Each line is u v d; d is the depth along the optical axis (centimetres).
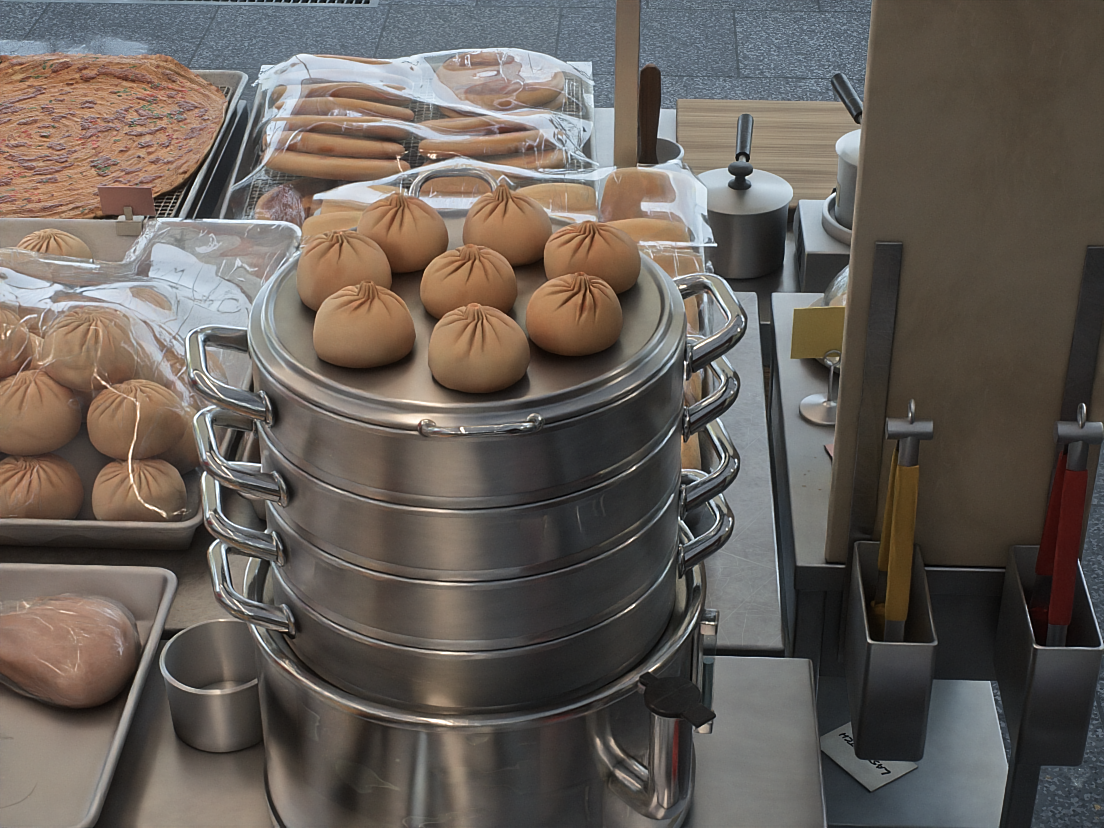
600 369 116.6
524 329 120.6
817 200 222.3
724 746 146.9
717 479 128.9
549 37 452.5
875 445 158.9
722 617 159.8
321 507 118.7
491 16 463.6
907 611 154.8
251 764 145.3
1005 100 143.4
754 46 447.8
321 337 116.2
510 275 121.2
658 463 121.6
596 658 124.3
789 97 423.6
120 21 461.3
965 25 140.6
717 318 200.8
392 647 121.4
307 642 126.4
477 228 126.6
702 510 168.6
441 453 113.2
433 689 122.5
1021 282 151.1
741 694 151.8
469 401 113.6
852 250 150.5
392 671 122.5
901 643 152.2
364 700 122.8
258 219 224.6
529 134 229.8
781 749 146.6
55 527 164.3
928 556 164.9
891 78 143.0
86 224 210.6
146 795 142.6
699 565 134.5
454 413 112.8
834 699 199.6
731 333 123.8
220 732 145.1
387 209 126.3
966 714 197.7
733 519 133.8
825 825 140.0
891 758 158.3
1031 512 162.1
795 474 177.1
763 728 148.5
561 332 116.6
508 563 117.5
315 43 449.7
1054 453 158.8
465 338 113.2
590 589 121.1
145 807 141.5
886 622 155.5
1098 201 147.3
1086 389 155.3
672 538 128.0
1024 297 151.8
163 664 145.4
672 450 123.5
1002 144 145.2
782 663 154.9
